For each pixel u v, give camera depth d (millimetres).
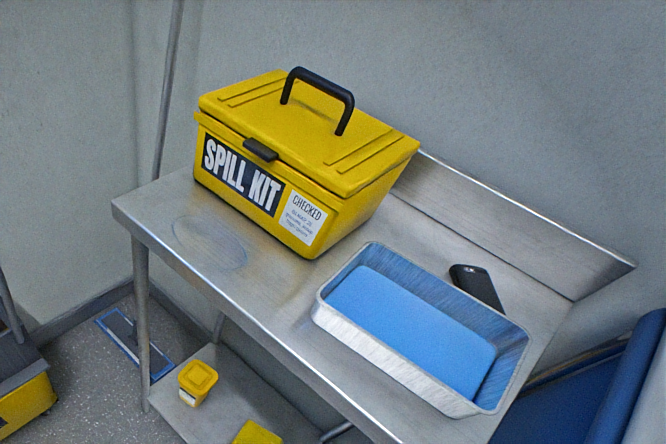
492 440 522
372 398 379
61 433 1207
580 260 454
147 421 1257
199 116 461
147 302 706
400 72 497
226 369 1218
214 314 1258
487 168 488
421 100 498
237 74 674
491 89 442
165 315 1500
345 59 535
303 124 433
